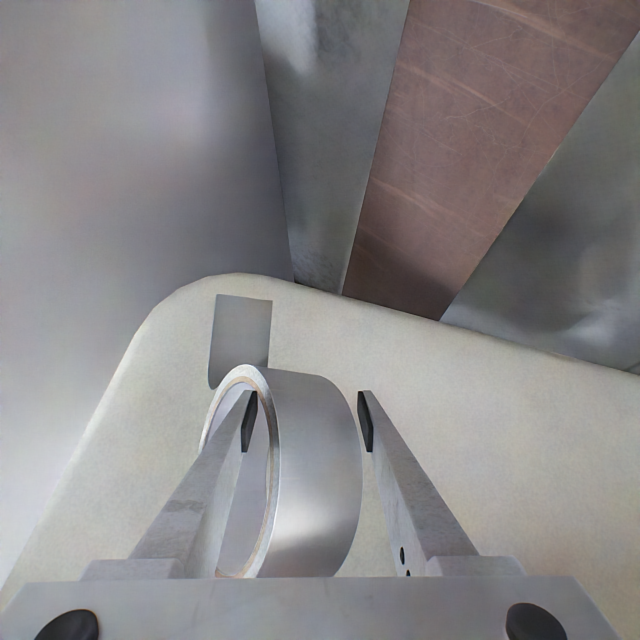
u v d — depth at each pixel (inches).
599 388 18.09
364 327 18.43
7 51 16.99
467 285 36.70
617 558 15.16
